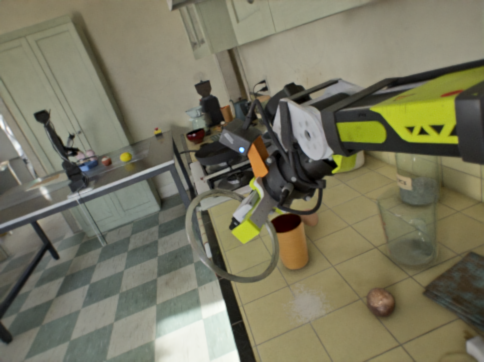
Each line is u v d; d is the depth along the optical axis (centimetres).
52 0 308.8
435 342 48.2
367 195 90.4
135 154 264.2
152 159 231.1
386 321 53.8
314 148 32.0
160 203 380.3
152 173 213.0
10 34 279.5
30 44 286.8
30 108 303.3
